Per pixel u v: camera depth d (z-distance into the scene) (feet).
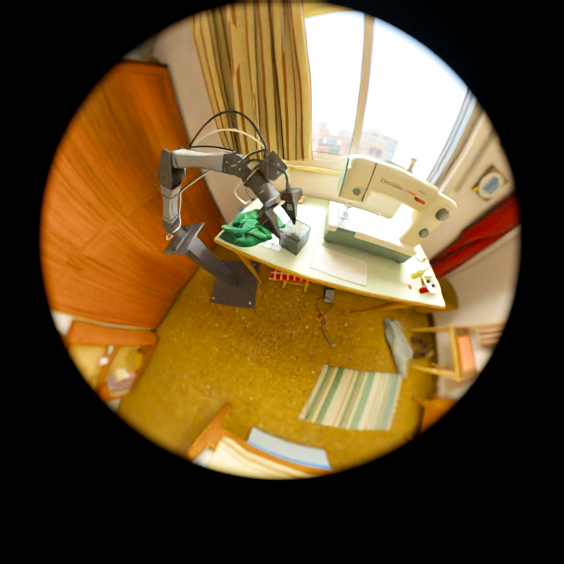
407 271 0.717
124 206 0.829
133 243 1.167
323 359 1.520
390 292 0.635
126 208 0.881
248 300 2.796
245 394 0.893
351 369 1.151
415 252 0.599
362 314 2.147
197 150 1.950
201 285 3.109
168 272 2.218
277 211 1.638
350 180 0.660
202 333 1.959
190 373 0.991
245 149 1.203
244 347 1.846
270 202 0.828
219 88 0.480
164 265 2.089
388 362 0.912
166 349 1.247
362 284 0.758
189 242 1.262
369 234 0.821
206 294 2.887
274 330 2.208
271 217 0.799
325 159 1.464
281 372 1.380
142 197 1.182
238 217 1.574
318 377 1.191
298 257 1.044
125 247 0.969
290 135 0.996
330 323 2.185
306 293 2.904
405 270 0.733
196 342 1.720
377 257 0.929
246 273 3.447
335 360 1.437
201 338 1.843
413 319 1.397
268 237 1.244
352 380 0.922
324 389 0.920
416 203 0.431
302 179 1.833
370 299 2.393
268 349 1.835
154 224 1.654
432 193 0.295
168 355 1.136
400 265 0.793
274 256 1.071
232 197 3.025
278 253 1.094
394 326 1.412
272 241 1.206
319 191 1.874
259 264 3.727
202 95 0.724
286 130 0.948
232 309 2.609
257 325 2.307
